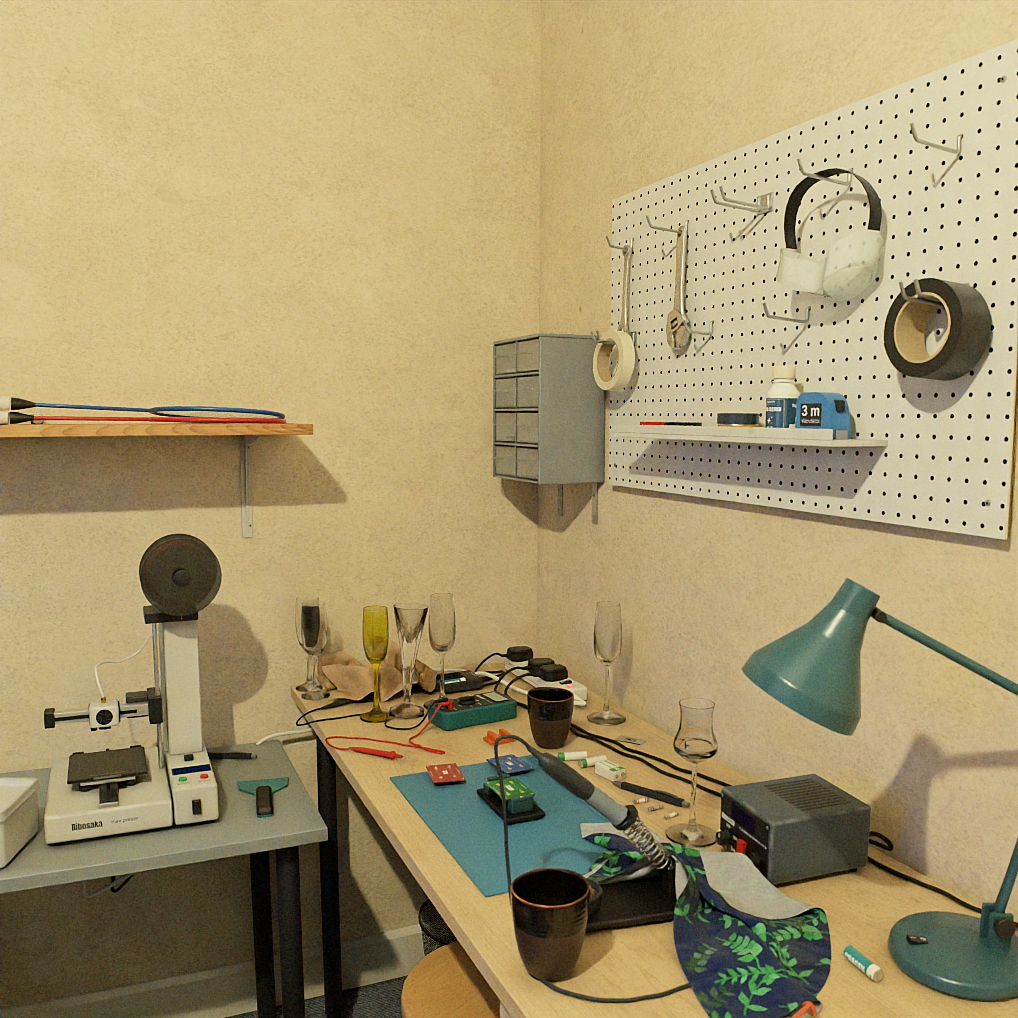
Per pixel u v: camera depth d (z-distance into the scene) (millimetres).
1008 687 903
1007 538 1039
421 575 2086
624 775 1448
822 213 1260
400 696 1879
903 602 1185
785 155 1322
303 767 2016
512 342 1944
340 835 2066
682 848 1189
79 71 1698
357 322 1969
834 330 1250
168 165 1782
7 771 1767
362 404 1992
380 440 2016
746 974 912
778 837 1091
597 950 975
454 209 2033
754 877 1083
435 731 1670
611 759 1536
